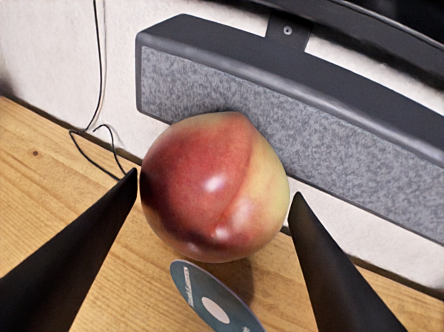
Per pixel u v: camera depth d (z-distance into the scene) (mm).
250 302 311
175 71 217
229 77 201
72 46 375
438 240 209
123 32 326
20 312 55
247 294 317
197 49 203
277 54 219
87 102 442
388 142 180
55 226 330
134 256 326
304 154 216
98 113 448
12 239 304
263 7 245
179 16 248
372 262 402
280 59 213
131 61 351
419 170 180
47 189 365
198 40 213
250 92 202
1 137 413
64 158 408
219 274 330
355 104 186
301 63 216
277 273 342
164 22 232
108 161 420
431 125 192
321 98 186
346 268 92
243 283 326
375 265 404
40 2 343
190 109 235
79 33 354
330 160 209
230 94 210
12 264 284
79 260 82
